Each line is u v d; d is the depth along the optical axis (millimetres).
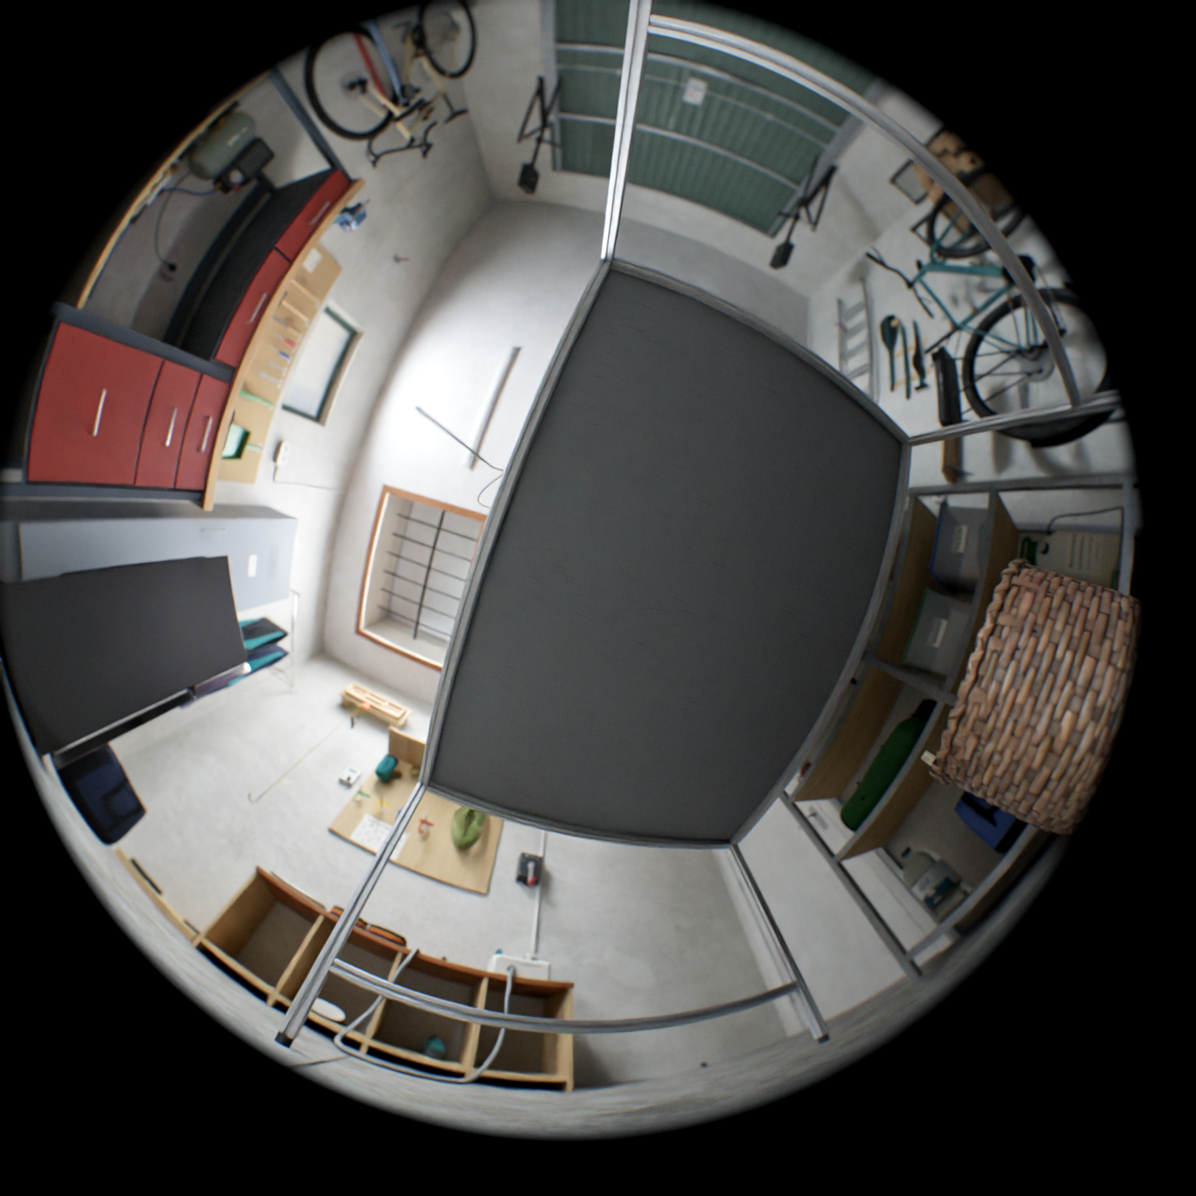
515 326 2298
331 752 1573
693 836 835
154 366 317
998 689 149
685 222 1931
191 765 749
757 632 747
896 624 870
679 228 2041
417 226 1544
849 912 490
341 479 2330
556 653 756
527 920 956
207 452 679
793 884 877
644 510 718
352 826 1127
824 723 756
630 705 770
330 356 1686
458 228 1985
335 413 1942
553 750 788
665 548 727
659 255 2175
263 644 1402
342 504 2459
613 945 859
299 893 508
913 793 536
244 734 1227
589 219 2122
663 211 1877
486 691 769
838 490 702
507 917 948
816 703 774
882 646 880
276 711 1594
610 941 884
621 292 654
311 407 1747
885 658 886
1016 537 425
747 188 1237
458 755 795
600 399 691
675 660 756
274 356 1142
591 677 762
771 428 690
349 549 2520
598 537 726
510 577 737
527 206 2095
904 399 1121
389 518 2635
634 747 785
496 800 814
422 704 2603
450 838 1353
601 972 689
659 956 784
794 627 746
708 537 723
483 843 1401
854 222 974
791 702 772
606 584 737
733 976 588
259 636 1405
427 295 2247
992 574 443
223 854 497
